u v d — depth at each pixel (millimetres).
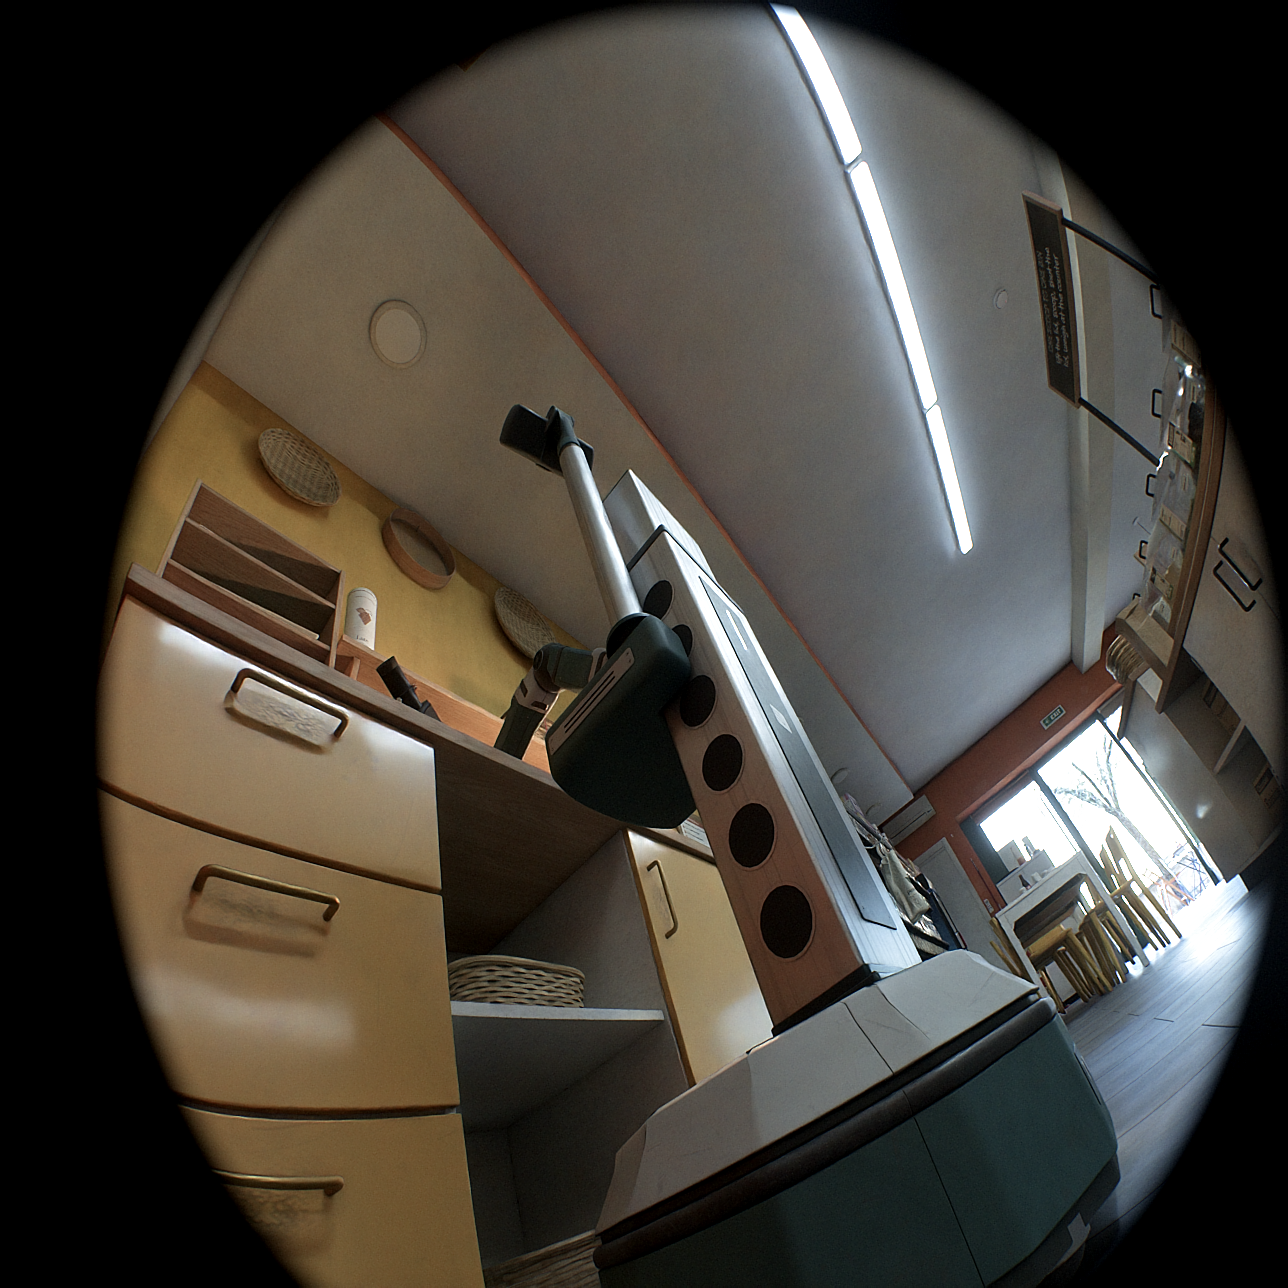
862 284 2829
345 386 1965
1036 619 5953
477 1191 1112
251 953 510
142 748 498
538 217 2137
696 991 1190
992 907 6800
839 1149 352
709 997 1221
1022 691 7059
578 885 1352
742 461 3321
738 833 616
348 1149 491
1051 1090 384
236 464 1603
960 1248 310
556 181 2070
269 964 521
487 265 1899
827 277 2744
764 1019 1379
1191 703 1788
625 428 2538
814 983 515
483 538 2627
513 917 1411
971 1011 418
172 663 575
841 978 501
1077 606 5930
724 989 1294
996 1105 360
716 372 2896
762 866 585
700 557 1105
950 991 445
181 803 516
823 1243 327
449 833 1095
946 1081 361
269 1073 466
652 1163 436
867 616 4775
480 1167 1150
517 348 2137
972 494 4244
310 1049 513
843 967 502
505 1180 1181
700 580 870
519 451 1098
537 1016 833
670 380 2837
